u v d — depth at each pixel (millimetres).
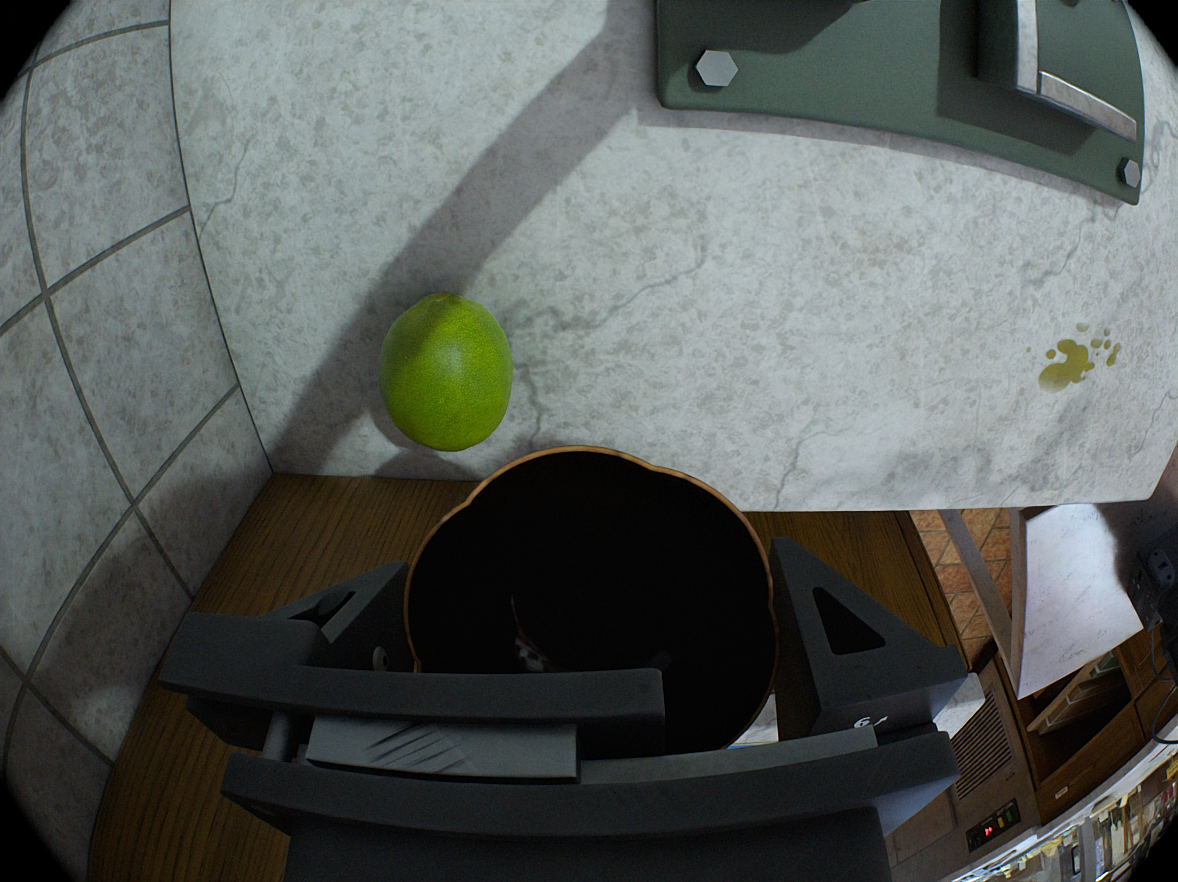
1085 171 168
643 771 71
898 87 167
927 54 157
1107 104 125
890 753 60
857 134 192
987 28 137
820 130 194
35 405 136
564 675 76
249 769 63
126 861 114
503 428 288
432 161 211
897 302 234
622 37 179
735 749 72
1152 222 181
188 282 227
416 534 274
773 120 194
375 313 253
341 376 275
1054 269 211
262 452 304
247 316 255
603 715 71
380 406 284
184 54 171
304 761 72
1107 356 233
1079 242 200
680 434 284
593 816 60
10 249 110
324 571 253
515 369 268
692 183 212
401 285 245
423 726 73
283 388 281
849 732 71
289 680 76
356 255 236
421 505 291
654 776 70
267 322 257
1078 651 530
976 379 252
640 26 176
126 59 140
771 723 472
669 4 159
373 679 77
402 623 124
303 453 307
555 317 251
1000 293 224
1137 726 873
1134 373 236
